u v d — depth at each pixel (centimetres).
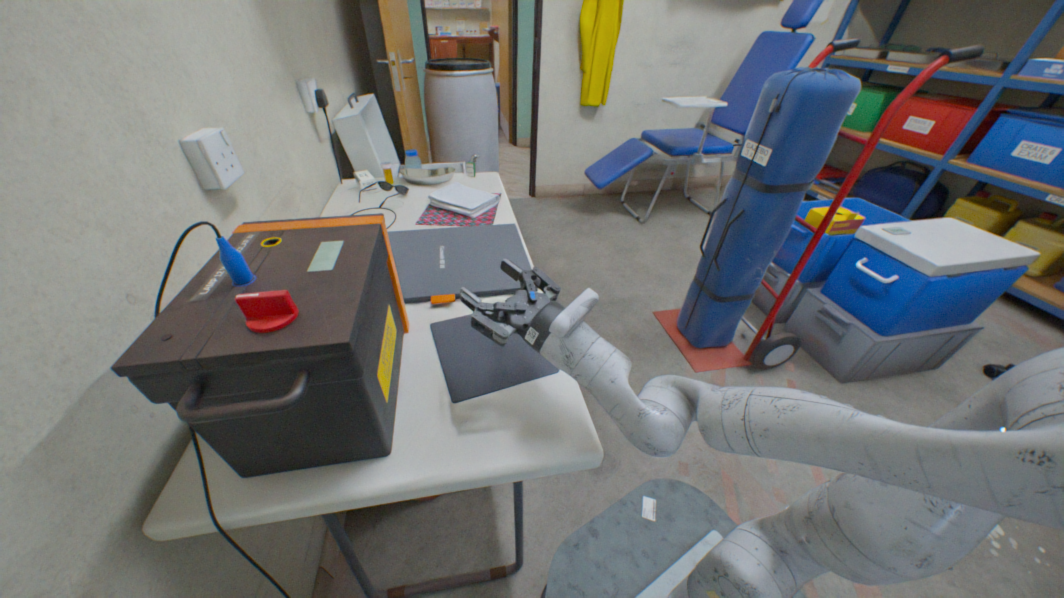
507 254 90.9
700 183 320.9
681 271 218.1
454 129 236.7
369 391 43.1
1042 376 23.7
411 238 96.5
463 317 74.0
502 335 48.5
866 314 142.4
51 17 42.1
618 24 237.7
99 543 41.6
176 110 60.1
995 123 194.2
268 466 47.4
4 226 35.8
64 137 42.2
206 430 41.2
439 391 60.0
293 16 112.9
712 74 267.6
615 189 310.7
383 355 51.5
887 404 144.5
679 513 84.6
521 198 302.1
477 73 223.2
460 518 110.9
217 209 67.9
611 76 257.2
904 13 259.6
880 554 32.6
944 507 30.1
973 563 102.7
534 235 252.1
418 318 74.2
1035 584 99.0
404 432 54.1
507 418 56.1
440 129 239.5
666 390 45.2
